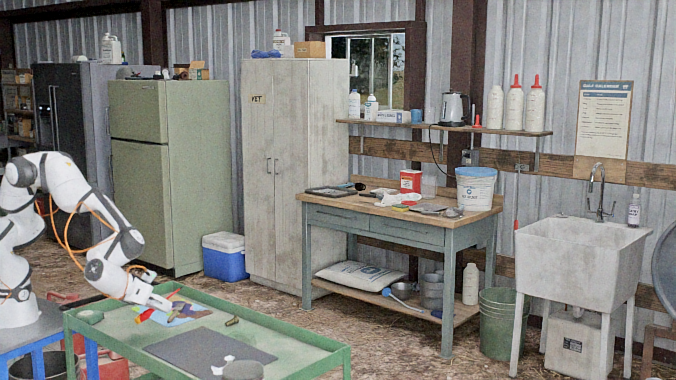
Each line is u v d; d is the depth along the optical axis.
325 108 4.681
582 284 3.273
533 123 3.804
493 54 4.284
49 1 8.143
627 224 3.885
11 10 8.436
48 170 2.014
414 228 3.917
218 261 5.289
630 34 3.710
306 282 4.607
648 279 3.833
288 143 4.723
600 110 3.677
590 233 3.680
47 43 8.344
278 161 4.819
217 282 5.256
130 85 5.213
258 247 5.108
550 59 4.037
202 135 5.338
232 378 1.718
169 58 6.649
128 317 2.327
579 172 3.807
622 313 3.994
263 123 4.869
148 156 5.185
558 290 3.366
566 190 4.086
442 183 4.686
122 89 5.300
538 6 4.040
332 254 4.951
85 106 5.632
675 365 3.795
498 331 3.828
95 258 1.905
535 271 3.431
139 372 3.694
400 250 4.772
